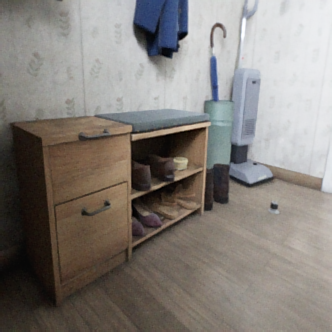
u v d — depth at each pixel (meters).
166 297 0.848
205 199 1.419
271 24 1.848
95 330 0.729
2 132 0.872
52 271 0.775
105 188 0.867
